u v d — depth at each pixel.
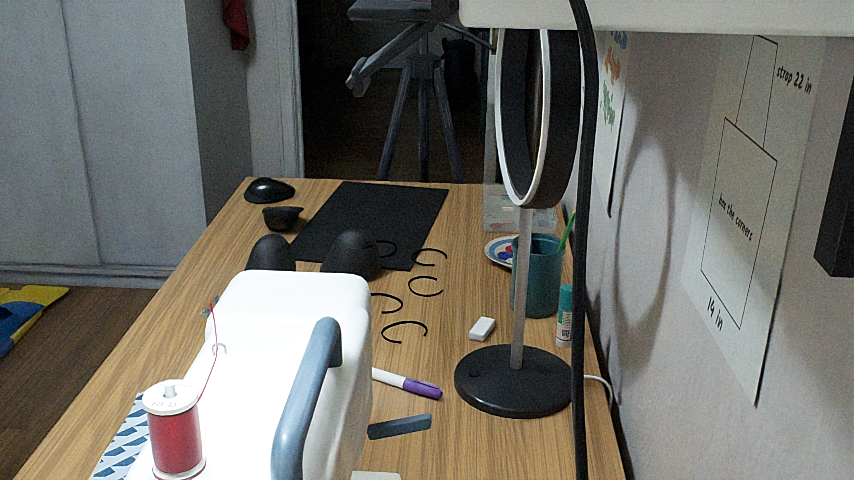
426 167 2.118
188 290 1.244
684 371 0.737
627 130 1.049
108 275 2.872
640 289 0.935
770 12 0.237
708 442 0.658
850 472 0.418
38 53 2.563
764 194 0.551
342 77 5.887
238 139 3.091
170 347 1.095
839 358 0.435
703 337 0.683
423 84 1.922
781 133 0.526
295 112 3.223
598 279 1.233
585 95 0.233
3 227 2.812
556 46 0.766
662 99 0.863
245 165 3.201
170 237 2.819
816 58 0.477
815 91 0.477
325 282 0.637
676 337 0.769
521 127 0.990
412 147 4.412
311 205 1.568
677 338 0.765
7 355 2.478
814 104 0.479
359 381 0.559
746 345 0.570
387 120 4.885
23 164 2.715
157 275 2.837
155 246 2.836
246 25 2.907
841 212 0.408
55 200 2.760
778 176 0.527
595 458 0.900
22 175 2.730
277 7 3.049
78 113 2.661
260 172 3.327
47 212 2.779
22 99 2.626
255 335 0.569
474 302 1.223
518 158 0.974
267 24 3.090
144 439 0.916
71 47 2.577
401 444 0.917
